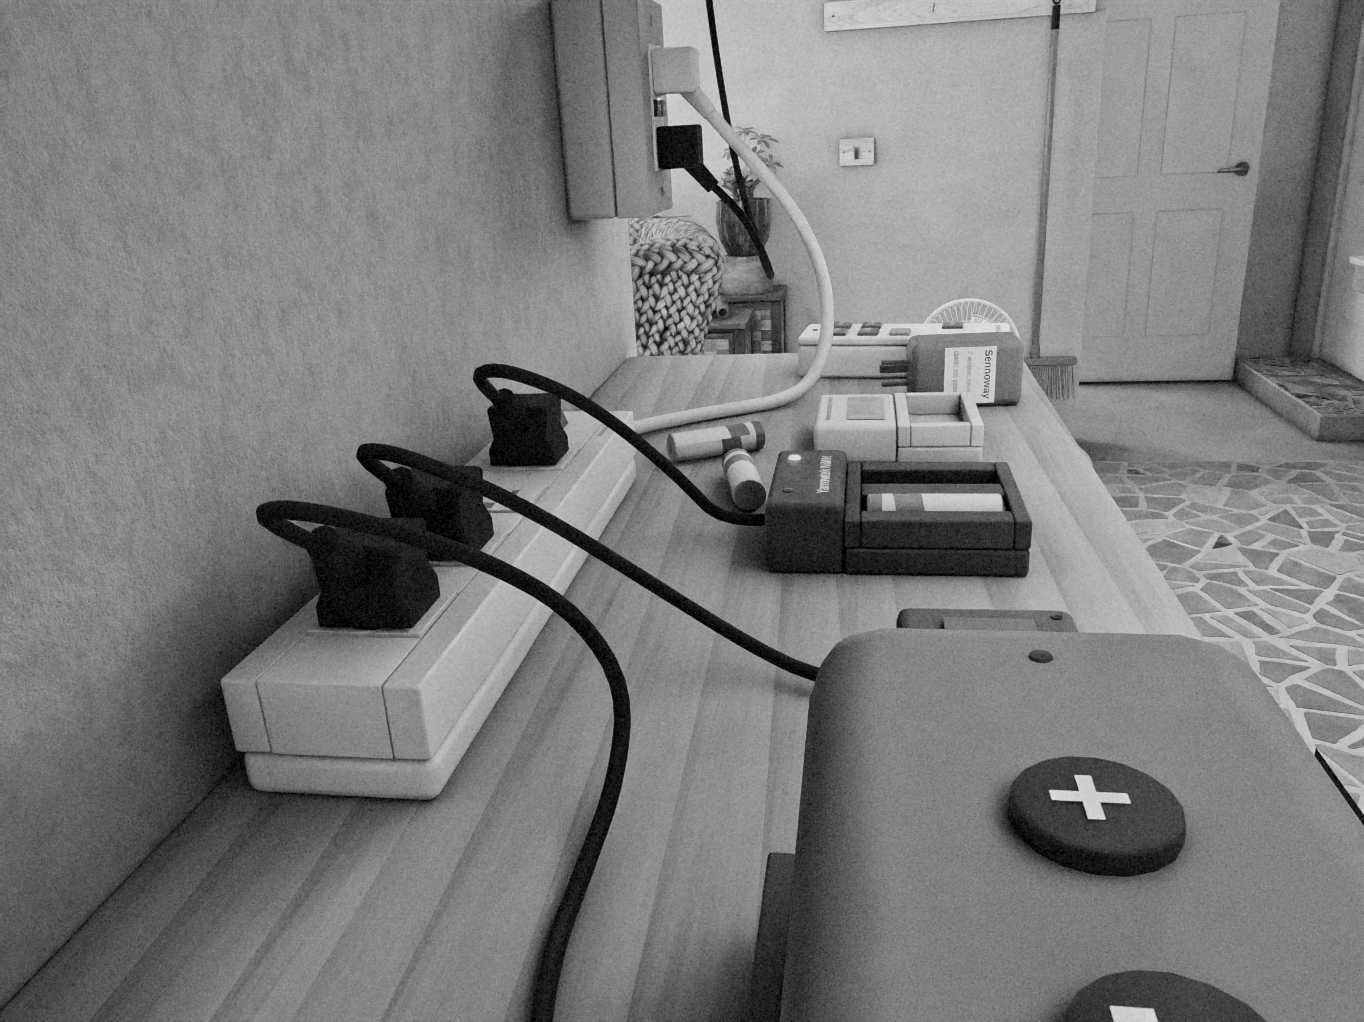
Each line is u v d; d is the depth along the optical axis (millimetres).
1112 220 4797
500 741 297
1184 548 3176
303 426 332
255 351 306
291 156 325
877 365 674
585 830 257
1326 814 123
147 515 260
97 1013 211
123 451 251
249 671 270
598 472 432
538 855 250
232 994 214
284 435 321
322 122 343
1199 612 2779
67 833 234
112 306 247
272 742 271
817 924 113
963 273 3823
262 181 309
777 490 400
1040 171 3663
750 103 3738
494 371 372
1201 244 4772
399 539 242
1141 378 5022
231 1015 209
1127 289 4893
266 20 311
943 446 505
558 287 610
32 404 224
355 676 265
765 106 3733
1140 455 4026
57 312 231
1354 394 4252
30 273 223
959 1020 96
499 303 511
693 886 236
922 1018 97
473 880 242
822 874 121
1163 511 3473
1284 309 5031
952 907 110
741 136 3781
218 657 289
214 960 223
